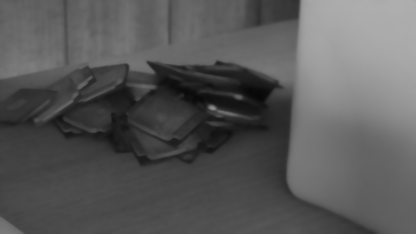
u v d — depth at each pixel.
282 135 0.673
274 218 0.542
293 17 1.118
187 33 1.031
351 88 0.509
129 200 0.572
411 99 0.476
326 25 0.512
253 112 0.673
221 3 1.045
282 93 0.767
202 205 0.562
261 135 0.674
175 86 0.720
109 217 0.549
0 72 0.910
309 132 0.541
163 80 0.743
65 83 0.731
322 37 0.517
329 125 0.529
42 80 0.822
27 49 0.919
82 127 0.671
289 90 0.775
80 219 0.548
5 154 0.652
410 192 0.492
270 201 0.565
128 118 0.644
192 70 0.734
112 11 0.963
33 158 0.643
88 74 0.740
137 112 0.649
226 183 0.593
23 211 0.561
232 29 1.068
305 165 0.549
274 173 0.606
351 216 0.529
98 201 0.572
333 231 0.524
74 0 0.932
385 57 0.485
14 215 0.556
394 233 0.504
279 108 0.731
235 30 1.071
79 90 0.727
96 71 0.780
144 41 1.000
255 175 0.604
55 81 0.818
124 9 0.971
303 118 0.542
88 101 0.705
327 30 0.513
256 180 0.596
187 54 0.892
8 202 0.574
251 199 0.568
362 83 0.501
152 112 0.649
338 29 0.507
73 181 0.603
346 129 0.519
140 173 0.612
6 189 0.593
